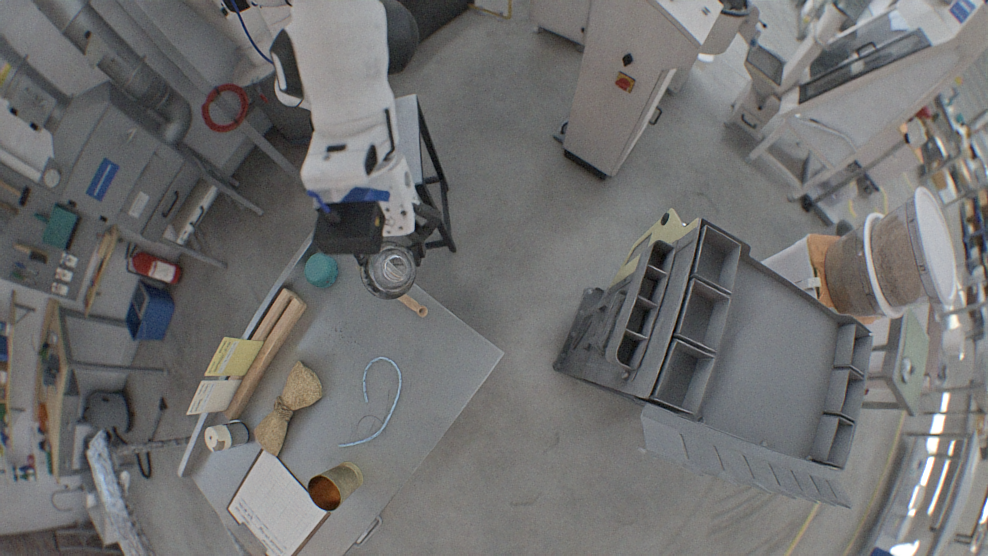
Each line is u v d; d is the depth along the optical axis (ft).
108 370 3.219
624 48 2.937
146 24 1.490
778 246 5.072
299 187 5.773
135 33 2.152
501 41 6.564
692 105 5.950
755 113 4.978
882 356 3.148
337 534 1.712
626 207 5.377
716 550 3.710
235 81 3.934
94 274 3.314
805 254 2.608
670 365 1.706
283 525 1.700
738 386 1.648
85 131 1.634
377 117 0.898
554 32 6.613
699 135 5.738
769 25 7.087
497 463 4.457
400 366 2.016
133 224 3.019
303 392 1.897
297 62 0.764
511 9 6.332
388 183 1.104
